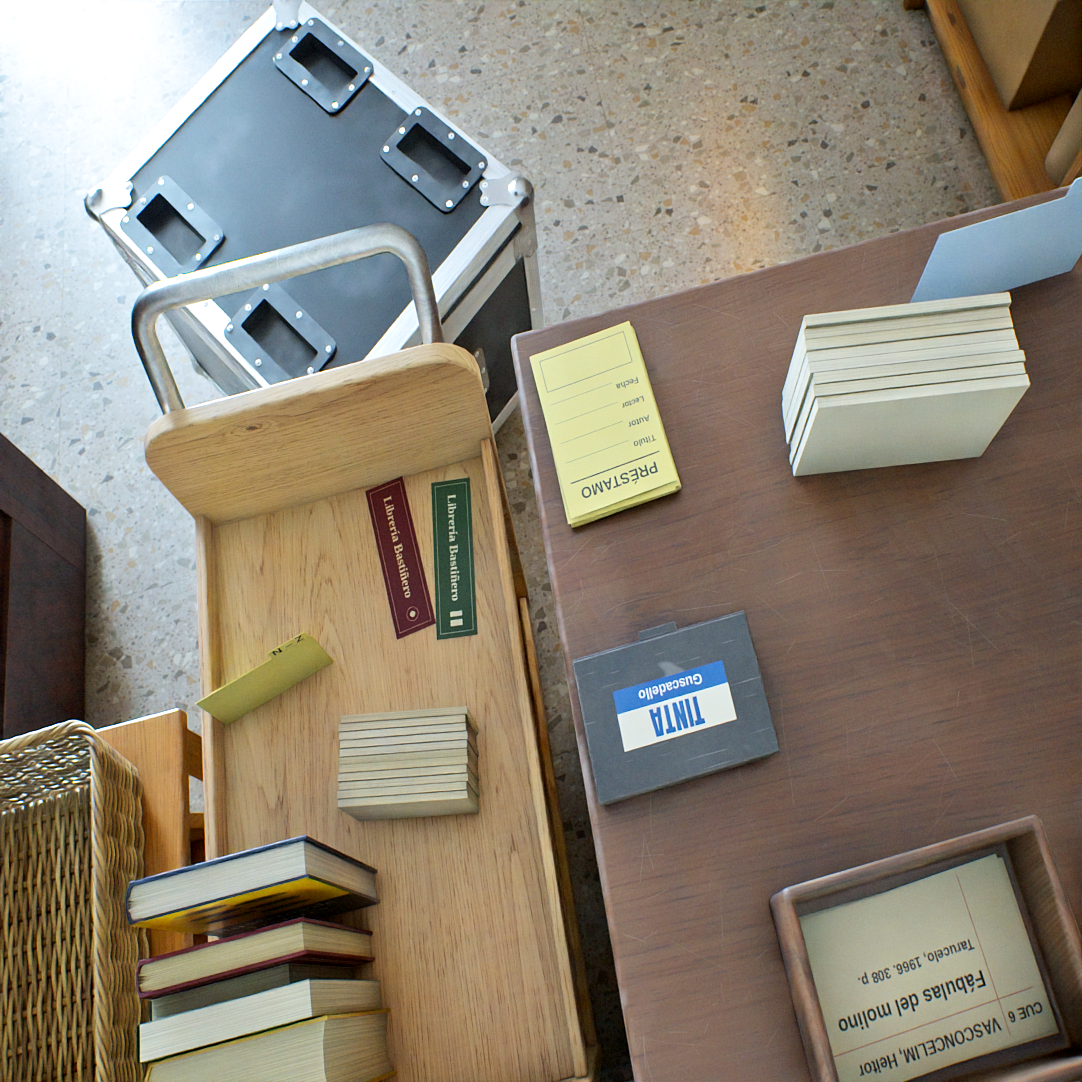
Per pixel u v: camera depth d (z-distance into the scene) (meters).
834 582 0.554
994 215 0.627
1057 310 0.600
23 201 1.893
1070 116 1.518
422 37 1.947
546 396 0.599
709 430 0.593
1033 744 0.514
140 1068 0.820
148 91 1.963
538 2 1.952
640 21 1.911
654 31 1.899
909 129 1.766
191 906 0.647
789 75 1.832
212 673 0.906
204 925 0.720
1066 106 1.645
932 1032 0.466
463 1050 0.800
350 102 1.280
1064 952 0.450
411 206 1.213
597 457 0.582
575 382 0.600
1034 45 1.540
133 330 0.806
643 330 0.621
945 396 0.508
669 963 0.494
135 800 0.912
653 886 0.507
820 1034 0.436
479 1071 0.794
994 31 1.642
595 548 0.574
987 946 0.477
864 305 0.613
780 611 0.551
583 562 0.571
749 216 1.732
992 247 0.561
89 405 1.719
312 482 0.954
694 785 0.522
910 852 0.460
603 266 1.723
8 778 0.890
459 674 0.909
